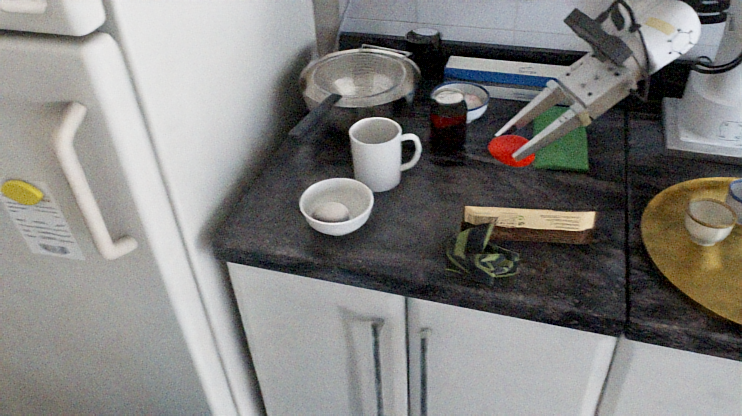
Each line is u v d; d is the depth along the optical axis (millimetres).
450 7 1263
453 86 1205
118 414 1259
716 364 824
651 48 875
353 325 1003
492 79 1217
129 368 1125
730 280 834
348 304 974
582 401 950
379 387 1018
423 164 1079
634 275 855
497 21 1252
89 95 736
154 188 849
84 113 751
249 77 1063
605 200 981
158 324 1003
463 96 1062
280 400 1215
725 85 1014
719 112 1019
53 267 992
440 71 1334
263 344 1113
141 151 811
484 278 821
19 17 694
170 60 842
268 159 1183
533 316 841
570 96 933
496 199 996
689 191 982
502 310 852
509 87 1219
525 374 951
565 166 1041
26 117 793
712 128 1040
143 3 772
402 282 877
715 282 832
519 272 869
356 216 961
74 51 704
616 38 830
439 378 1021
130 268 930
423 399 1001
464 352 962
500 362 951
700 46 1167
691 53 1179
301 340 1071
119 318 1028
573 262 879
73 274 987
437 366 1003
